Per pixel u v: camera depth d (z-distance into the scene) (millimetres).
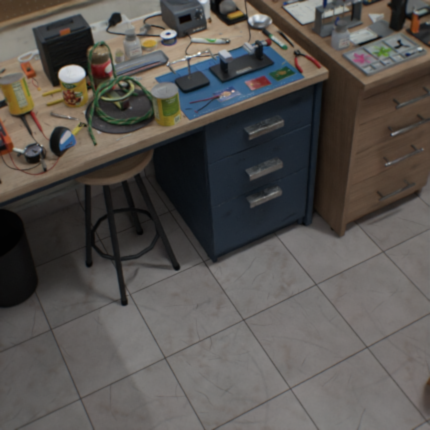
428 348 2175
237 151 2109
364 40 2130
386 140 2274
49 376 2183
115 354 2228
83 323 2323
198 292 2390
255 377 2139
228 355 2202
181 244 2554
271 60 2061
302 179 2369
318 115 2175
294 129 2175
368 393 2076
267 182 2283
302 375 2134
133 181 2817
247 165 2176
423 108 2260
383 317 2270
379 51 2084
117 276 2289
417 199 2650
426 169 2524
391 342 2200
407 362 2144
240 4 2342
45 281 2464
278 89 1978
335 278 2399
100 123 1903
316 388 2099
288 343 2221
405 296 2326
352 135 2156
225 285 2405
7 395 2141
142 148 1867
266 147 2164
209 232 2354
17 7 2076
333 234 2546
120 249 2554
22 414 2092
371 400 2059
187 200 2459
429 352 2164
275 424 2022
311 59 2063
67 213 2706
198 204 2345
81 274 2478
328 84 2171
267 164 2197
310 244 2518
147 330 2289
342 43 2083
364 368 2138
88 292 2418
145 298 2385
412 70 2037
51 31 1967
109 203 2102
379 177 2401
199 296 2377
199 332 2271
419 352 2167
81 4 2201
